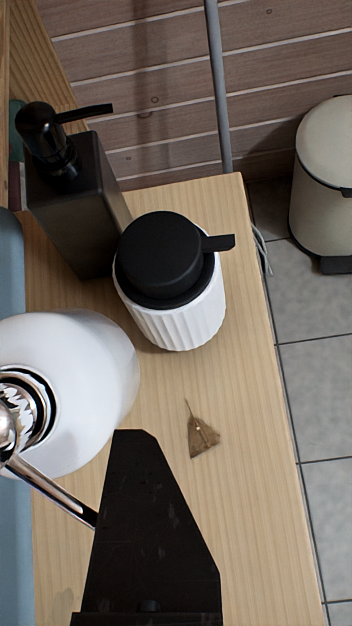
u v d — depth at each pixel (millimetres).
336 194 1173
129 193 541
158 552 141
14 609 342
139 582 134
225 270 496
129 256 363
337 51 1162
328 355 1376
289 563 404
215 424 448
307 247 1448
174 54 1124
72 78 1154
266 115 1326
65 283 516
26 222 547
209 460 439
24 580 350
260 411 447
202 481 434
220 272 392
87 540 431
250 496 425
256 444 438
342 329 1394
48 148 356
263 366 459
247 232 506
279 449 434
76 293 510
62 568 426
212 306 401
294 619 391
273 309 1441
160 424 455
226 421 448
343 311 1411
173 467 441
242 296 484
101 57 1111
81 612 121
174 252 359
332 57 1176
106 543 145
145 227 369
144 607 121
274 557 407
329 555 1217
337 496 1258
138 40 1083
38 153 360
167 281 353
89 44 1079
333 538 1228
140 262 361
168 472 167
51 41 1010
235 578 406
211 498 428
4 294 424
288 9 1052
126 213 486
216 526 421
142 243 365
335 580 1198
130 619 119
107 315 497
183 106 1267
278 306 1442
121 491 161
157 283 353
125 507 155
